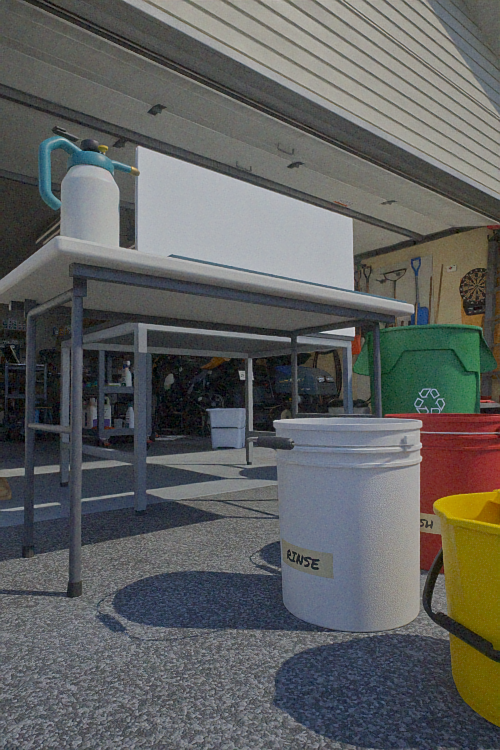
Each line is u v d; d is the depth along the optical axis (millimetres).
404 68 3538
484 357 2647
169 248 1908
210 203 2041
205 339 2465
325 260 2467
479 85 4250
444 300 6130
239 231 2130
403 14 3551
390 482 901
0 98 3019
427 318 6200
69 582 1063
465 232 5944
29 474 1345
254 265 2174
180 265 1129
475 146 4154
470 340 2532
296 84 2791
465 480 1169
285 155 3724
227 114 3080
